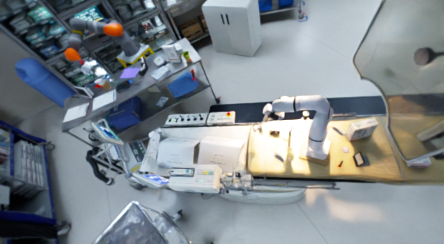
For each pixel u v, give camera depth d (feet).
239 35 10.637
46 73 11.013
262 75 10.492
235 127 5.962
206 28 12.604
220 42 11.757
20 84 12.111
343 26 11.090
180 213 7.232
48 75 11.088
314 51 10.553
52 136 11.877
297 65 10.287
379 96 8.196
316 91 9.108
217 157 5.358
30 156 9.622
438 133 2.091
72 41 7.568
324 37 10.965
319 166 4.529
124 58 9.185
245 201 6.839
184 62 7.963
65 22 8.916
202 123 6.340
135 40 9.131
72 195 9.163
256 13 10.120
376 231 5.849
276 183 4.987
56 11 8.543
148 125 10.469
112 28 8.047
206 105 10.265
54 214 8.212
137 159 7.725
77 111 7.845
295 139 5.028
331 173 4.389
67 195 9.231
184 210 7.547
